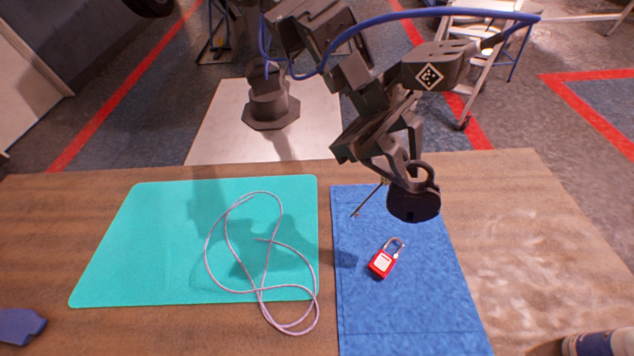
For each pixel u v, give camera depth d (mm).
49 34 2409
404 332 403
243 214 563
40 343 427
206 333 422
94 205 607
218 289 463
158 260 506
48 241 551
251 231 535
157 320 439
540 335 394
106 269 500
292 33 297
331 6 247
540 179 580
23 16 2204
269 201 581
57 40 2480
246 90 940
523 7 1930
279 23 284
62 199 625
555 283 440
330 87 290
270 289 458
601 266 453
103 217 583
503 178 588
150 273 490
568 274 448
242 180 626
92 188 642
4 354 420
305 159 668
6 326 431
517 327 402
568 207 531
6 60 2152
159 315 444
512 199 551
